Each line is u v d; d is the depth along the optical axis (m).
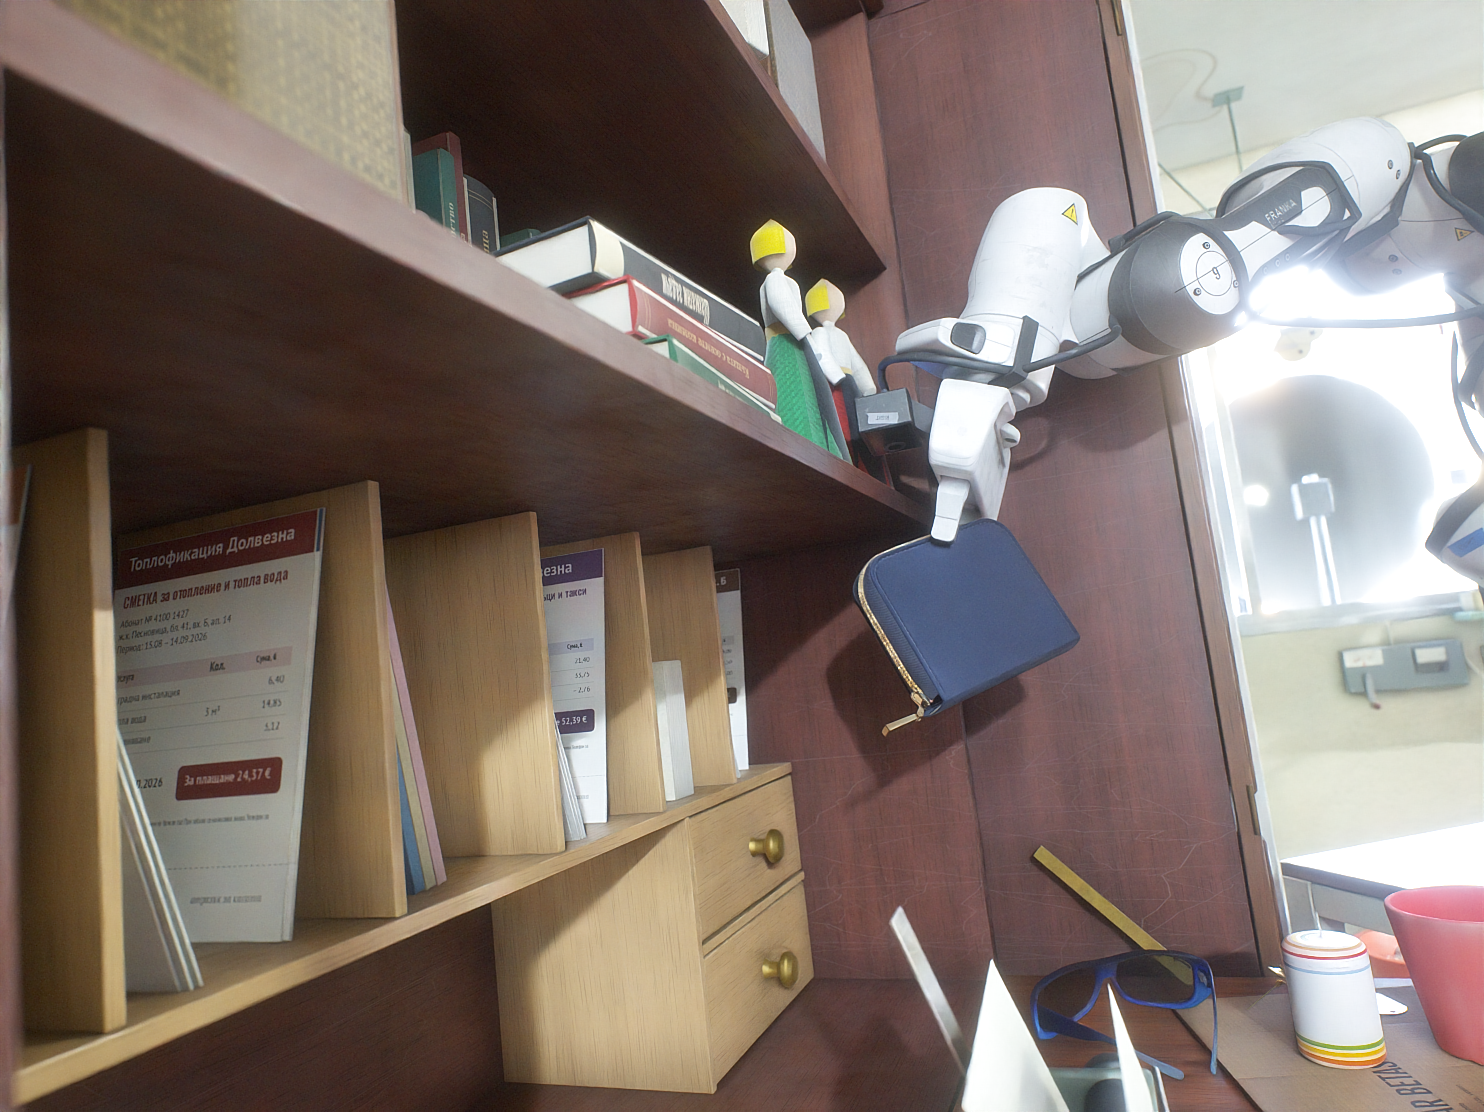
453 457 0.468
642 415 0.432
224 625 0.507
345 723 0.488
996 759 0.945
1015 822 0.934
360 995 0.676
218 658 0.503
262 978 0.390
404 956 0.720
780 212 0.849
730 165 0.761
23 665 0.364
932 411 0.820
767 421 0.523
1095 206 0.949
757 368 0.613
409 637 0.655
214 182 0.210
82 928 0.342
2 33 0.167
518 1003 0.802
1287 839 3.078
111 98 0.184
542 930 0.798
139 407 0.347
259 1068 0.595
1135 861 0.893
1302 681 3.095
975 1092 0.329
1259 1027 0.733
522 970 0.803
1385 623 3.023
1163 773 0.889
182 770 0.493
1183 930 0.874
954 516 0.753
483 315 0.299
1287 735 3.099
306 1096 0.623
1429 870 0.977
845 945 0.967
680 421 0.449
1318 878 1.029
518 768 0.616
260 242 0.238
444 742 0.639
